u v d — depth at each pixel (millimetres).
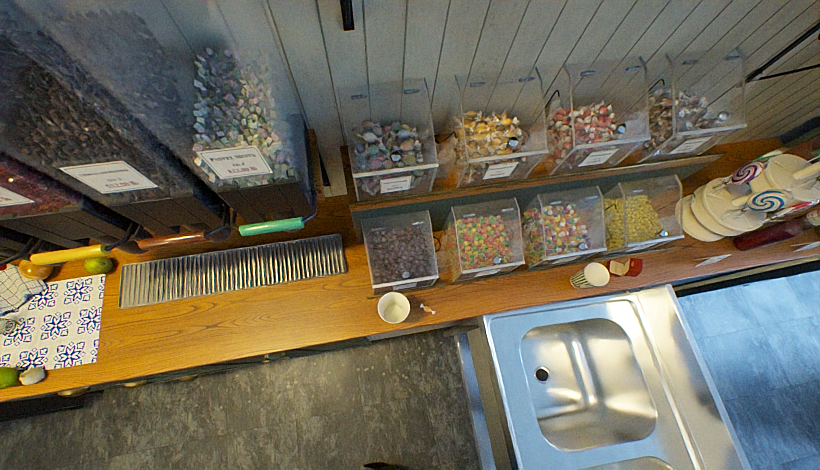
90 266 784
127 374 759
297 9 437
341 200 935
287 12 438
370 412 1560
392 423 1548
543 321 891
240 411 1536
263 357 1160
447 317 837
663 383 847
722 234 885
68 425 1485
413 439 1530
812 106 934
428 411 1573
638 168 745
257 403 1551
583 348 1086
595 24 542
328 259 858
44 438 1464
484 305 852
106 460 1447
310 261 854
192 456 1467
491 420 1054
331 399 1571
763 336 1772
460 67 578
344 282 855
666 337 839
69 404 1361
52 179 398
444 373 1634
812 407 1660
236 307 821
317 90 570
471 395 1370
